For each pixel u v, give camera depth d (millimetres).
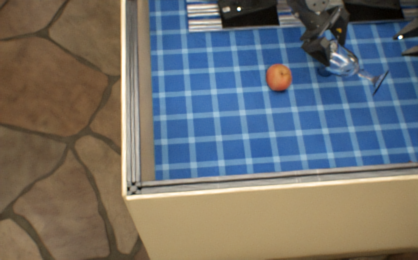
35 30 2435
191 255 1026
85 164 2110
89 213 2010
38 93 2267
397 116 1420
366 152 1364
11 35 2417
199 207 713
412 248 1179
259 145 1365
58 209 2014
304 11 1099
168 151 1350
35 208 2014
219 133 1380
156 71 1471
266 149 1360
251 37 1539
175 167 1328
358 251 1153
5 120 2198
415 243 1123
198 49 1512
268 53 1512
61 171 2092
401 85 1470
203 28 1525
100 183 2071
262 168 1334
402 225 939
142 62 1133
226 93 1441
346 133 1390
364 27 1569
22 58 2355
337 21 1188
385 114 1422
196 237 882
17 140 2154
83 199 2037
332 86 1462
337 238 997
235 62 1493
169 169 1325
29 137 2162
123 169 672
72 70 2331
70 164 2108
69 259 1922
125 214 2012
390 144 1377
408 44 1541
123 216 2008
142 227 787
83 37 2422
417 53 1215
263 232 892
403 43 1543
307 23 1154
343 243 1050
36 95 2262
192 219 769
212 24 1520
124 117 709
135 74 744
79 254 1932
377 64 1503
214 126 1390
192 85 1451
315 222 857
